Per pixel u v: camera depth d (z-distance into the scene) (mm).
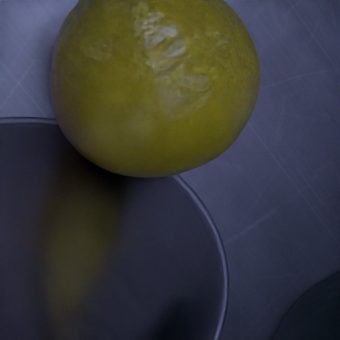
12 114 245
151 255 215
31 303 175
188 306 225
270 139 269
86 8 191
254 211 271
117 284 193
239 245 272
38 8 242
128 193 231
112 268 197
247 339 278
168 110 192
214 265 260
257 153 268
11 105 244
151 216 230
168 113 192
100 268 194
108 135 201
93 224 208
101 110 195
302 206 276
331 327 248
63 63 199
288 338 268
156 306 202
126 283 196
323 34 268
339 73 272
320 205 278
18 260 187
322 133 274
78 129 207
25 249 191
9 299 176
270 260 276
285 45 265
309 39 267
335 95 273
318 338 250
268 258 276
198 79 190
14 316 171
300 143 272
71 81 197
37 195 211
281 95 267
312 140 273
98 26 187
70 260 191
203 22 190
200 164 221
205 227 261
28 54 243
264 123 267
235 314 276
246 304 276
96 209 215
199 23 189
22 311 172
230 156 266
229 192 268
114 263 199
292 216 276
